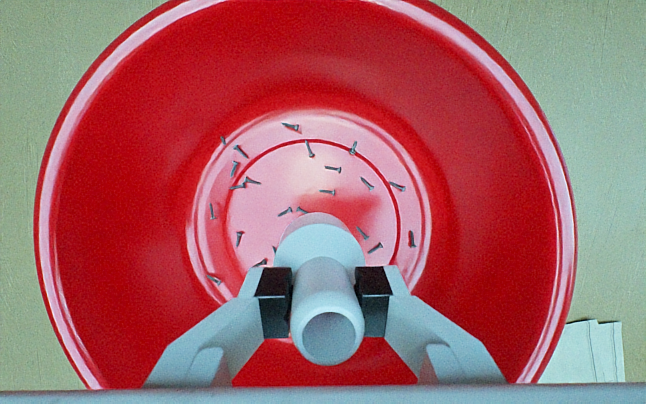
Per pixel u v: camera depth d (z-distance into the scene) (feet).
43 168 0.574
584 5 0.872
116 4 0.965
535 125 0.502
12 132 1.051
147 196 0.832
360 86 0.796
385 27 0.537
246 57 0.679
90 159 0.629
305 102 0.937
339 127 0.965
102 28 0.978
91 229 0.686
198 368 0.175
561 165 0.509
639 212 0.943
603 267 0.975
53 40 0.995
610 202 0.945
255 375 0.915
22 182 1.075
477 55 0.494
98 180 0.669
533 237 0.580
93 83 0.546
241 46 0.636
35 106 1.032
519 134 0.524
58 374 1.181
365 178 0.975
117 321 0.729
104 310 0.707
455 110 0.633
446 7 0.898
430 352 0.185
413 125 0.830
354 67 0.710
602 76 0.895
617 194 0.940
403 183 0.976
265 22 0.574
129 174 0.744
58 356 1.169
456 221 0.866
